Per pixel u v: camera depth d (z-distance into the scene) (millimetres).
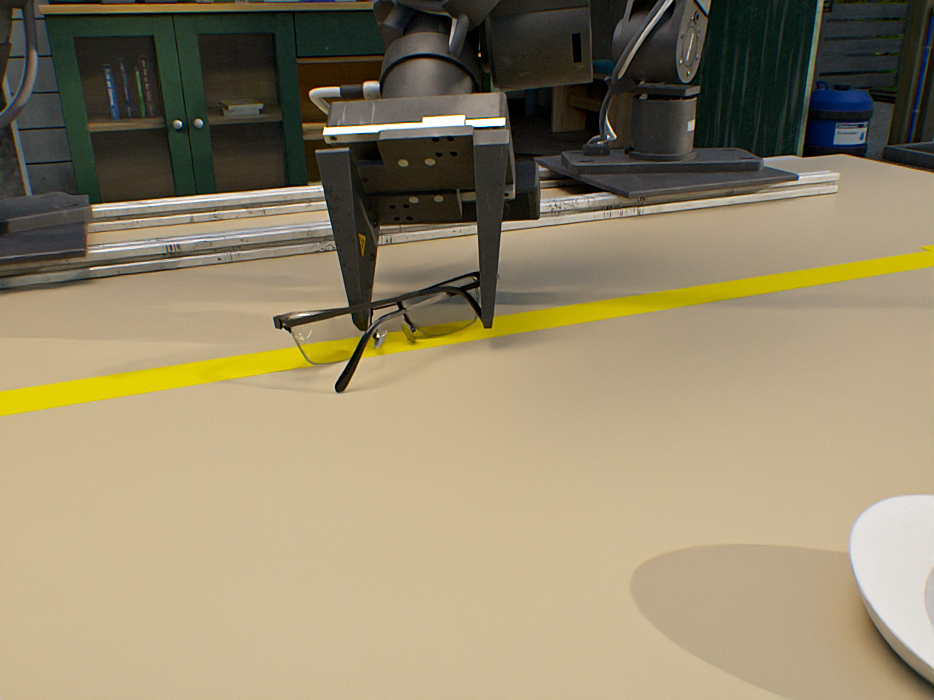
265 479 349
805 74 3608
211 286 583
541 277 595
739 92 3952
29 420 400
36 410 409
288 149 3333
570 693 241
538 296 558
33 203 661
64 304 551
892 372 442
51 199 674
